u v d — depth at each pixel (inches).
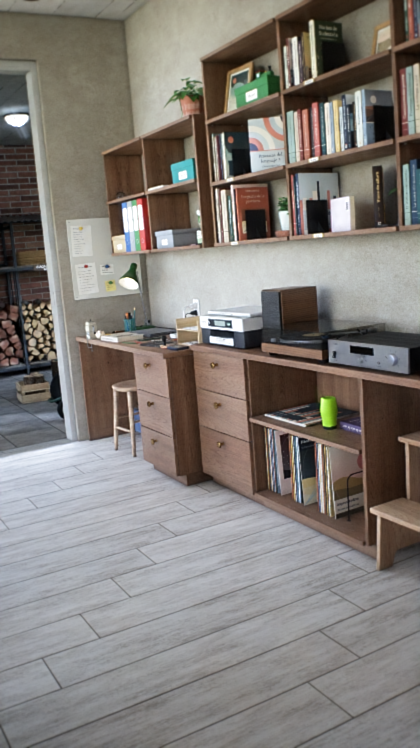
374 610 95.38
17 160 330.65
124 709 78.61
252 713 76.06
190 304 179.10
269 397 134.86
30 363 326.56
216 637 92.01
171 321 193.97
